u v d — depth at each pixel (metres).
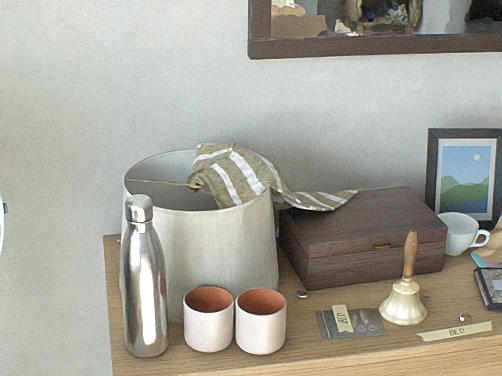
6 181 1.556
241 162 1.404
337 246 1.391
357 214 1.478
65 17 1.436
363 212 1.486
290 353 1.259
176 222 1.266
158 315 1.214
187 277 1.298
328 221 1.454
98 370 1.799
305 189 1.687
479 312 1.358
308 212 1.484
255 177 1.382
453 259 1.518
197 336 1.241
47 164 1.557
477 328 1.315
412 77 1.616
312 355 1.255
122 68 1.499
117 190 1.610
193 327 1.238
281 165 1.652
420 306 1.343
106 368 1.801
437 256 1.459
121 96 1.524
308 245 1.381
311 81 1.581
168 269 1.300
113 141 1.561
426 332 1.307
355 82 1.599
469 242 1.500
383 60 1.588
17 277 1.656
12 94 1.481
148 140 1.574
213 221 1.266
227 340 1.257
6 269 1.643
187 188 1.521
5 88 1.473
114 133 1.554
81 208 1.613
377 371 1.288
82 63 1.481
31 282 1.667
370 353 1.261
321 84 1.588
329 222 1.450
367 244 1.406
